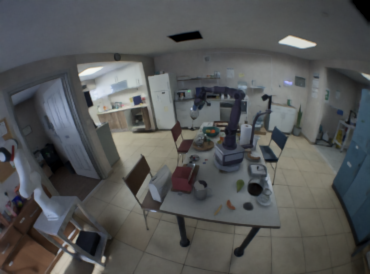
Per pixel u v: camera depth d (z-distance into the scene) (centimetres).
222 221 72.7
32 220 87.7
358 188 62.3
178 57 320.8
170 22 116.9
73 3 31.7
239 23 107.4
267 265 90.6
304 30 58.1
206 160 125.2
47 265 92.6
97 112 473.2
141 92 428.1
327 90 176.7
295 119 291.7
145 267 113.8
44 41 57.3
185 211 83.2
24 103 199.8
